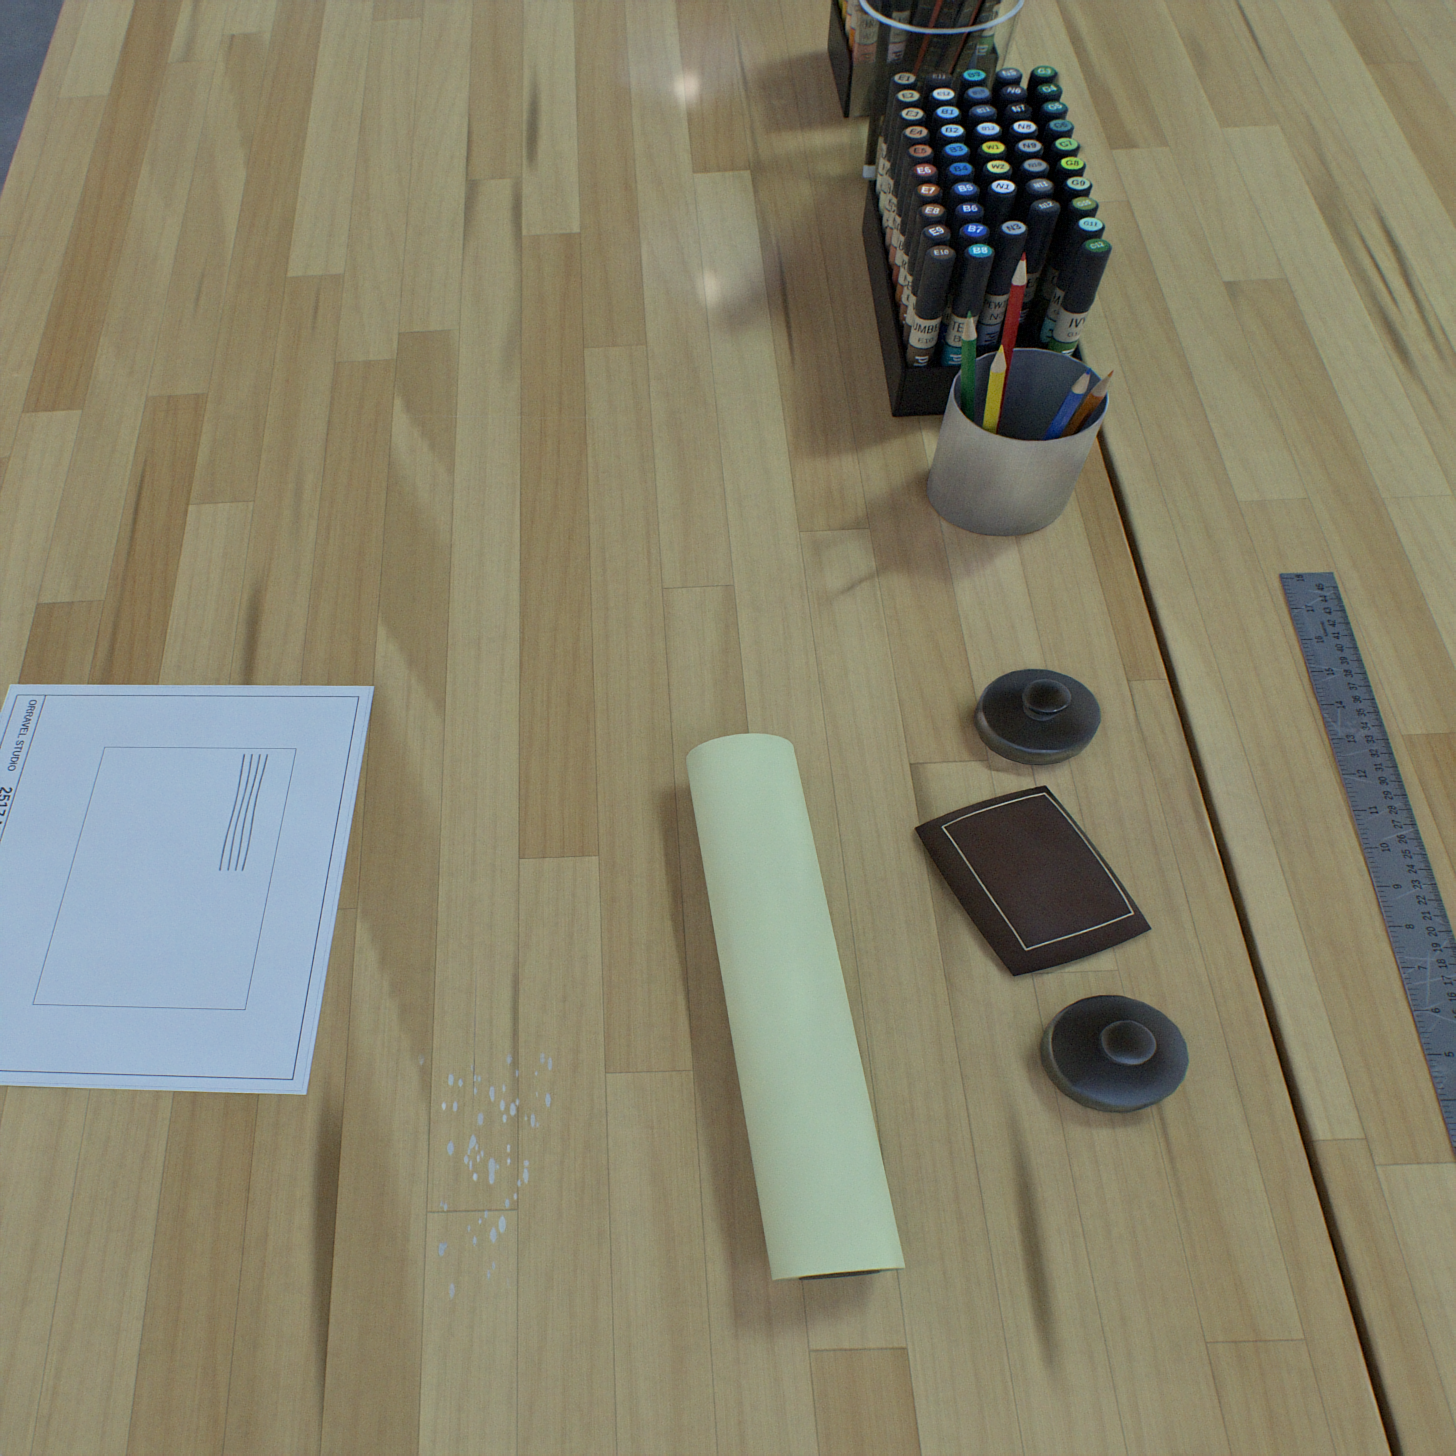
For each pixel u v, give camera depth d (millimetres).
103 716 801
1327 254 944
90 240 1031
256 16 1177
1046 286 840
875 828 734
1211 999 674
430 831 749
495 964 707
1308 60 1059
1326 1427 574
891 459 870
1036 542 828
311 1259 635
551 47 1126
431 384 929
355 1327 618
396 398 924
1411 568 802
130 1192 656
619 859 734
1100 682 774
